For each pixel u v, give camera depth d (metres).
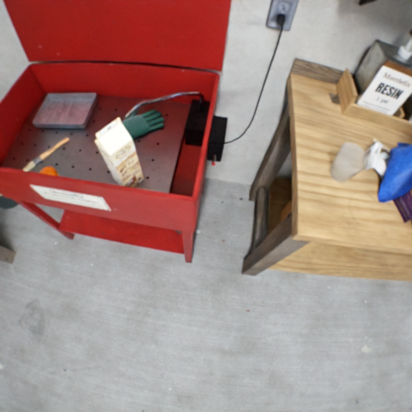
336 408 1.096
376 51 0.596
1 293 1.235
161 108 0.949
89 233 1.235
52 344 1.158
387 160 0.662
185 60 0.801
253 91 0.966
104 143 0.586
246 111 1.074
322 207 0.613
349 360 1.218
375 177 0.667
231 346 1.242
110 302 1.294
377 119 0.744
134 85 0.908
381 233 0.593
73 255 1.384
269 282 1.401
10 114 0.794
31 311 1.219
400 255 1.281
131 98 0.965
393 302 1.371
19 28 0.684
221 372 1.180
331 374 1.185
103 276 1.350
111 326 1.240
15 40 0.790
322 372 1.190
